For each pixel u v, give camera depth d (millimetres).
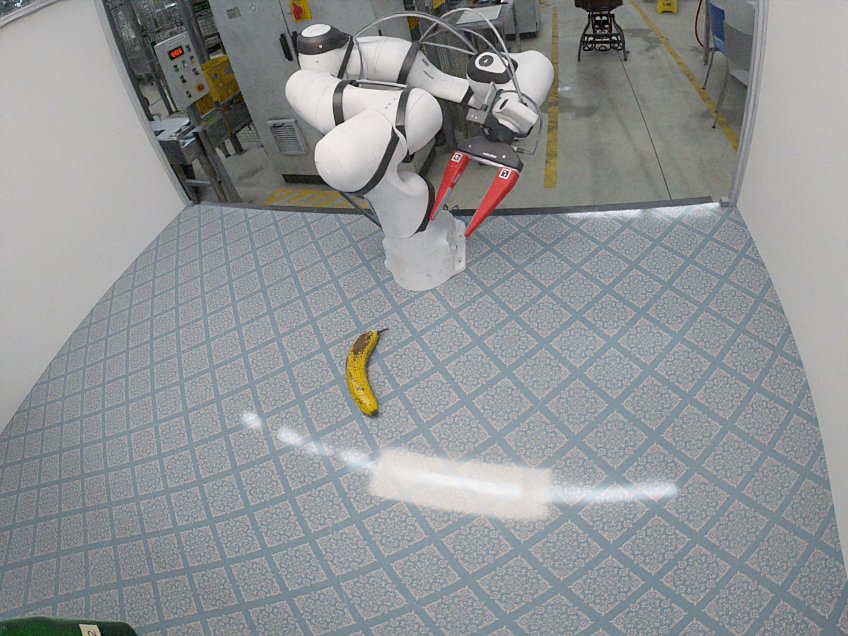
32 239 628
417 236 735
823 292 412
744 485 298
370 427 519
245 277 872
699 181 2115
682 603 173
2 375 391
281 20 2239
